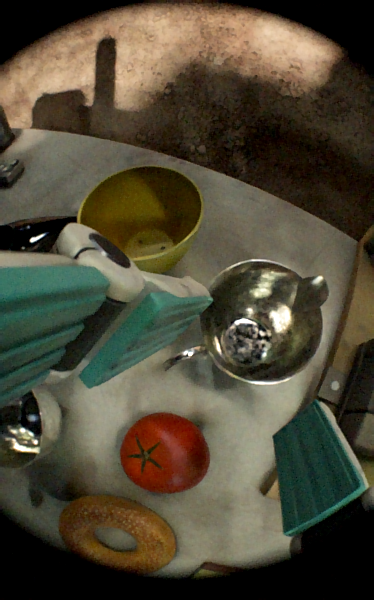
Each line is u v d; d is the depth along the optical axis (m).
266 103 0.612
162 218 0.261
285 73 0.510
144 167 0.220
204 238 0.271
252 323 0.230
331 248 0.267
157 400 0.208
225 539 0.148
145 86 0.732
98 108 0.865
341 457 0.051
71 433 0.193
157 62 0.647
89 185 0.309
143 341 0.051
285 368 0.181
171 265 0.213
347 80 0.420
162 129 0.812
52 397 0.177
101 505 0.142
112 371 0.052
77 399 0.207
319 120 0.572
